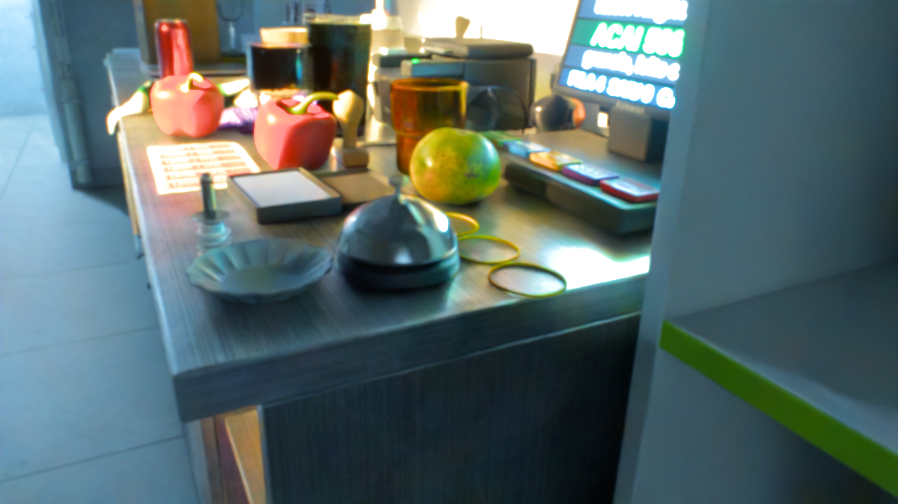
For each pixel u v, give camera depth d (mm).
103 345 2069
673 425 421
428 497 418
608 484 507
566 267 451
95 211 3320
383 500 400
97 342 2085
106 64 2157
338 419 364
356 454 378
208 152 737
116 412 1741
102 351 2034
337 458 373
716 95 339
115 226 3117
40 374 1900
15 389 1825
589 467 488
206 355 328
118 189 3699
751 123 360
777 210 397
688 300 385
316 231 505
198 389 318
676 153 351
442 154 550
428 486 414
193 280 376
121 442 1626
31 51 5678
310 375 346
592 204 523
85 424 1688
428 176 553
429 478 413
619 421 487
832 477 564
